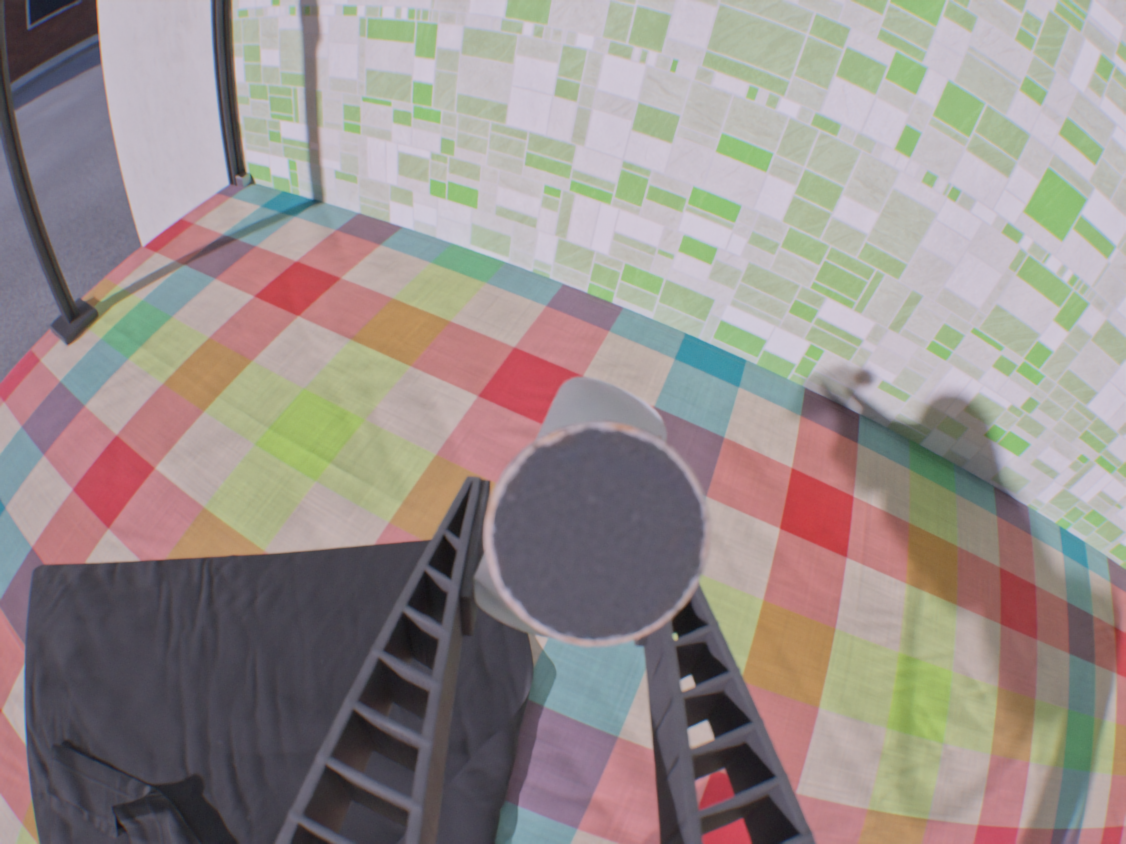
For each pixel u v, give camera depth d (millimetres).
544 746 342
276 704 318
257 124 613
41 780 205
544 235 599
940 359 499
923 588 463
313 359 511
